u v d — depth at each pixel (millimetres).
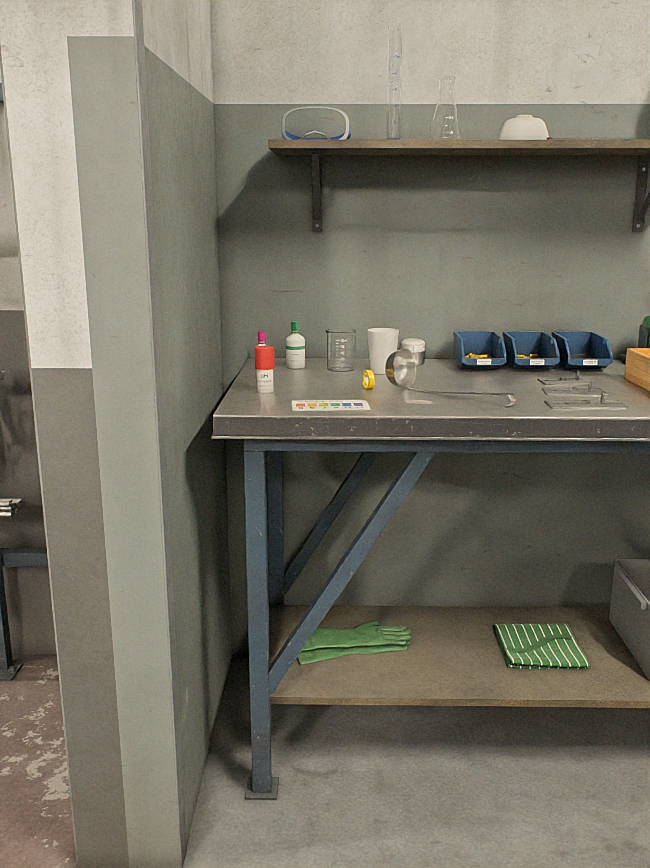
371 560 2301
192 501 1726
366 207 2049
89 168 1269
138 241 1297
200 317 1812
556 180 2025
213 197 1989
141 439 1383
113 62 1229
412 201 2043
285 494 2253
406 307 2113
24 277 1315
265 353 1705
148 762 1551
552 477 2228
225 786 1848
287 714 2111
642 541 2274
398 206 2047
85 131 1255
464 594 2324
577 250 2069
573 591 2316
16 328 2142
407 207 2047
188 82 1656
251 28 1945
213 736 2023
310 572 2313
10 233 2078
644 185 2020
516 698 1799
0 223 2072
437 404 1630
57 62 1230
